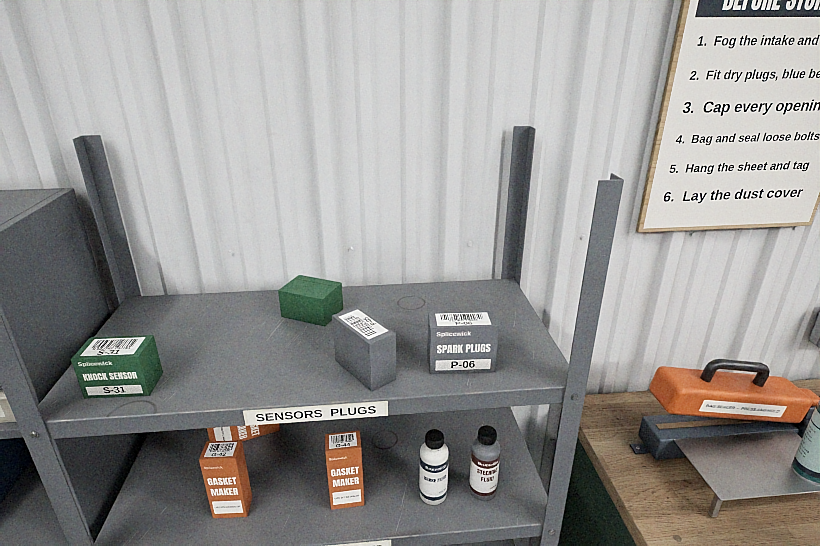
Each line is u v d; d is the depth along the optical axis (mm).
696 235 1218
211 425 794
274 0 924
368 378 816
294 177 1065
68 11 900
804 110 1076
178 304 1077
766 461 1072
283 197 1074
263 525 968
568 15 984
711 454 1090
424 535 950
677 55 1003
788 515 1030
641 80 1050
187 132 987
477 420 1221
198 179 1028
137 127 987
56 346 925
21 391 731
